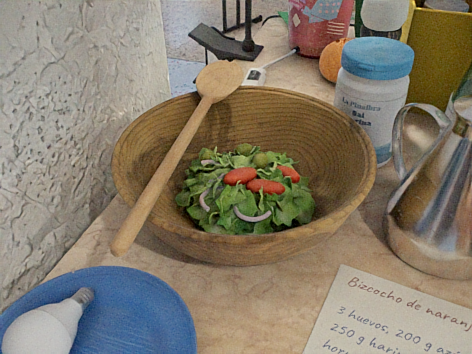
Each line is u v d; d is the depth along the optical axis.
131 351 0.335
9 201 0.394
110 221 0.450
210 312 0.367
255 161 0.429
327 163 0.465
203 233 0.326
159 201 0.438
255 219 0.392
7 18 0.353
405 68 0.436
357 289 0.381
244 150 0.449
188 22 3.184
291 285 0.386
